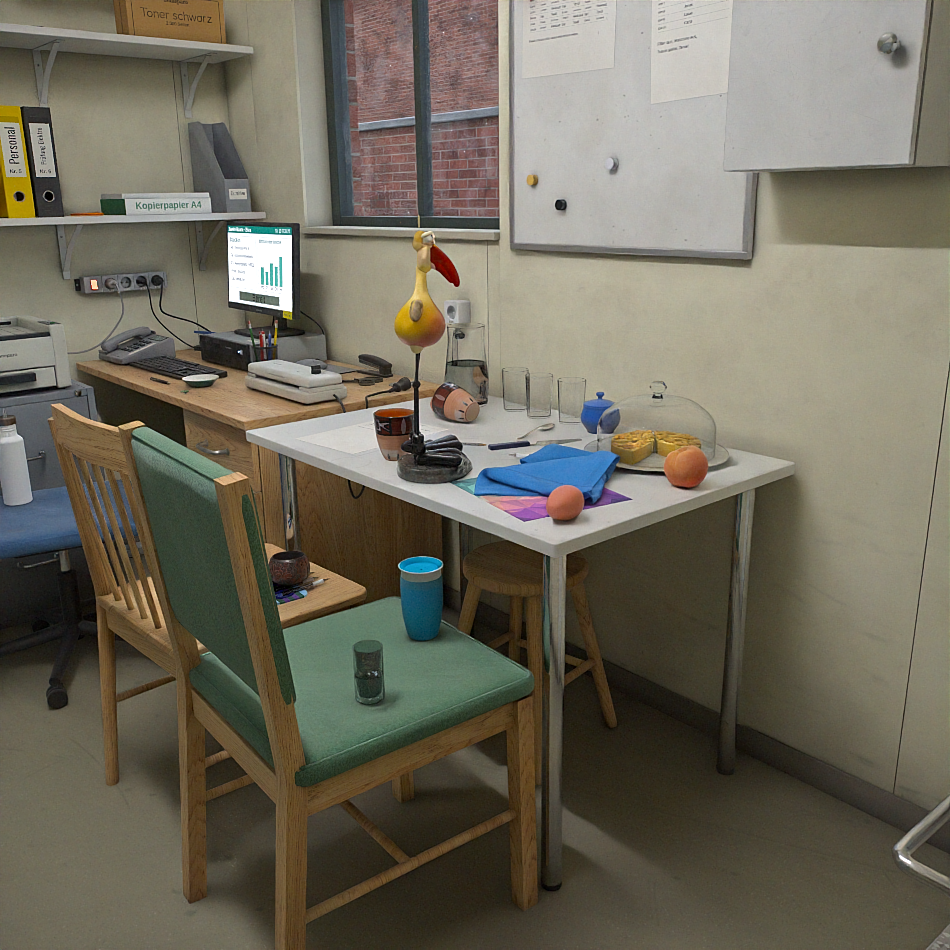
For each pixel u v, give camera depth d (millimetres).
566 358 2406
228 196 3269
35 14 3017
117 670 2646
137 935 1689
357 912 1734
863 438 1834
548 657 1643
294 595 1990
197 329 3590
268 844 1921
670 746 2239
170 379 2935
